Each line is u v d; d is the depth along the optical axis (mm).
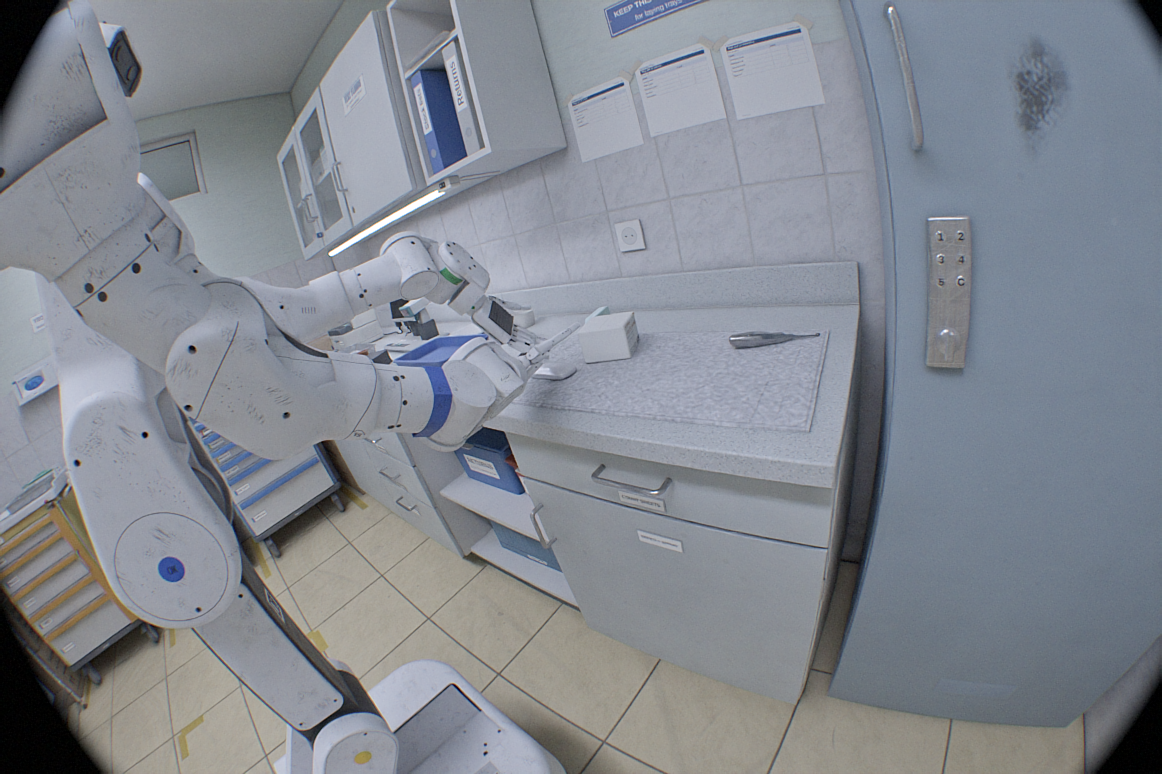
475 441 1290
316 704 385
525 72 978
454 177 1079
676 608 788
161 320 200
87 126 124
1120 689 276
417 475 1352
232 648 315
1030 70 207
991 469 379
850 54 641
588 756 787
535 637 1199
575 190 1191
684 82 872
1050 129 219
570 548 919
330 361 364
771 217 910
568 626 1222
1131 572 251
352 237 1550
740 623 692
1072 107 194
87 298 153
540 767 531
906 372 415
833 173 784
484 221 1466
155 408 275
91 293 151
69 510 897
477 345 555
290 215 2203
